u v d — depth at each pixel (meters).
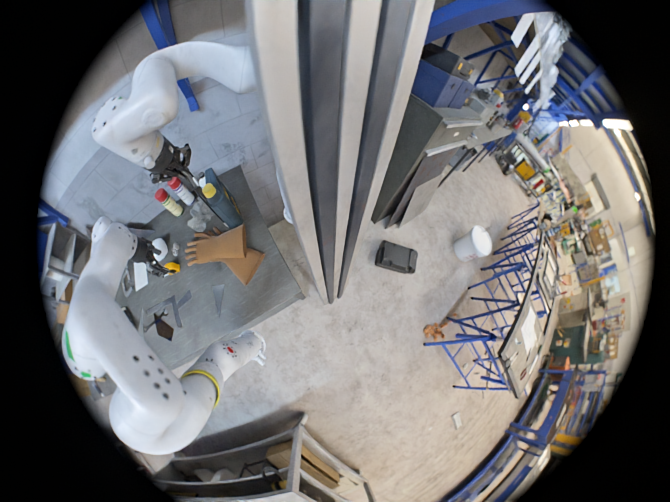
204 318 0.555
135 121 0.081
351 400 1.189
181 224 0.679
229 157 0.791
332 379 1.254
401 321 1.553
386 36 0.117
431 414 1.167
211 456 0.474
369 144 0.272
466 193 2.463
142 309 0.464
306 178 0.261
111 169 0.277
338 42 0.109
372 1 0.073
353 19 0.091
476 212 2.341
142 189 0.491
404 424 1.109
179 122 0.435
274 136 0.173
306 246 0.436
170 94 0.098
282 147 0.192
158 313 0.492
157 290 0.530
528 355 0.660
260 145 0.868
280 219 1.711
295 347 1.320
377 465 0.850
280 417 1.012
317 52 0.111
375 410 1.165
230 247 0.634
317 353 1.331
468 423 1.094
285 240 1.676
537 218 1.649
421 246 1.906
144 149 0.135
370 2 0.074
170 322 0.498
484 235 1.709
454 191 2.406
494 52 0.761
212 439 0.691
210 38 0.236
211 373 0.223
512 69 0.992
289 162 0.217
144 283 0.515
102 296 0.067
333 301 1.461
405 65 0.169
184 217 0.696
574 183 3.967
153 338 0.434
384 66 0.156
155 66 0.064
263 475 0.340
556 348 1.414
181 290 0.569
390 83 0.185
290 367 1.240
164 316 0.498
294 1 0.056
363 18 0.092
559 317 1.888
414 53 0.154
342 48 0.117
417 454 0.921
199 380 0.182
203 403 0.145
